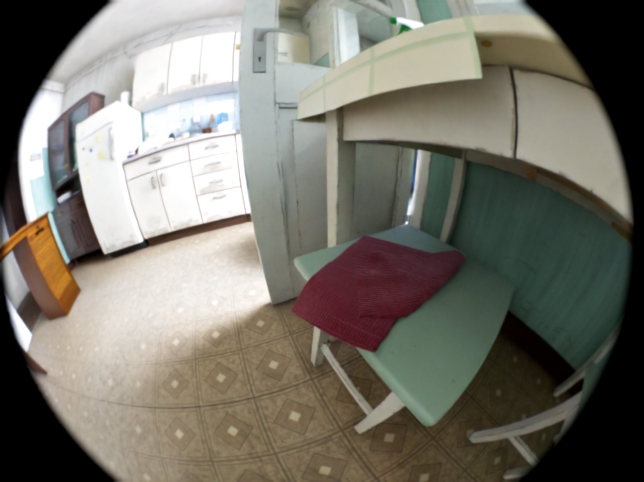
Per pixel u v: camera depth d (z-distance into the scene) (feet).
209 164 3.938
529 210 1.129
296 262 1.039
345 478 0.539
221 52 3.008
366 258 0.977
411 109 0.506
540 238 1.023
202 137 3.541
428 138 0.496
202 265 3.378
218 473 0.435
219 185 4.408
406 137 0.579
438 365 0.428
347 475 0.568
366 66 0.423
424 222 2.823
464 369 0.380
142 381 1.048
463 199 2.037
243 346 1.872
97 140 1.830
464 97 0.310
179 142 3.302
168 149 3.311
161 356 1.477
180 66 2.660
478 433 0.495
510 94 0.174
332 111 0.899
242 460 0.649
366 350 0.539
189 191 4.074
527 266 1.224
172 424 0.753
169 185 3.723
